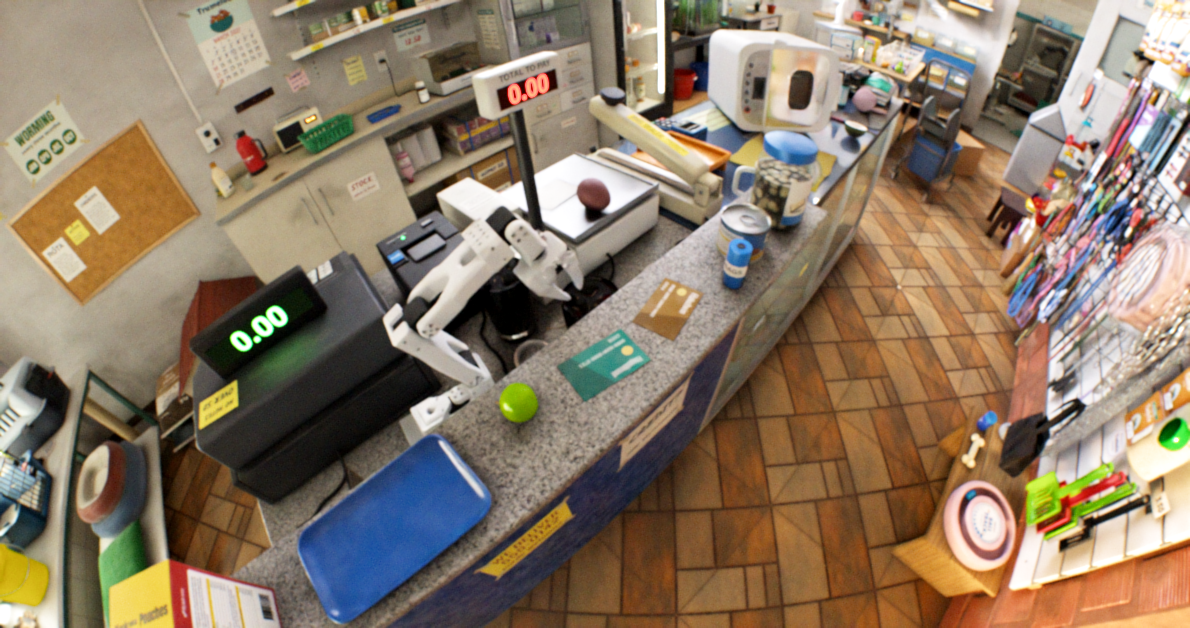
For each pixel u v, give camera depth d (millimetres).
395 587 280
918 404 1321
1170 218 409
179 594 184
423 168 2202
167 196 1478
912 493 1101
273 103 1644
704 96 3345
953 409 1258
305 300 510
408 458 366
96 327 1443
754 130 1100
